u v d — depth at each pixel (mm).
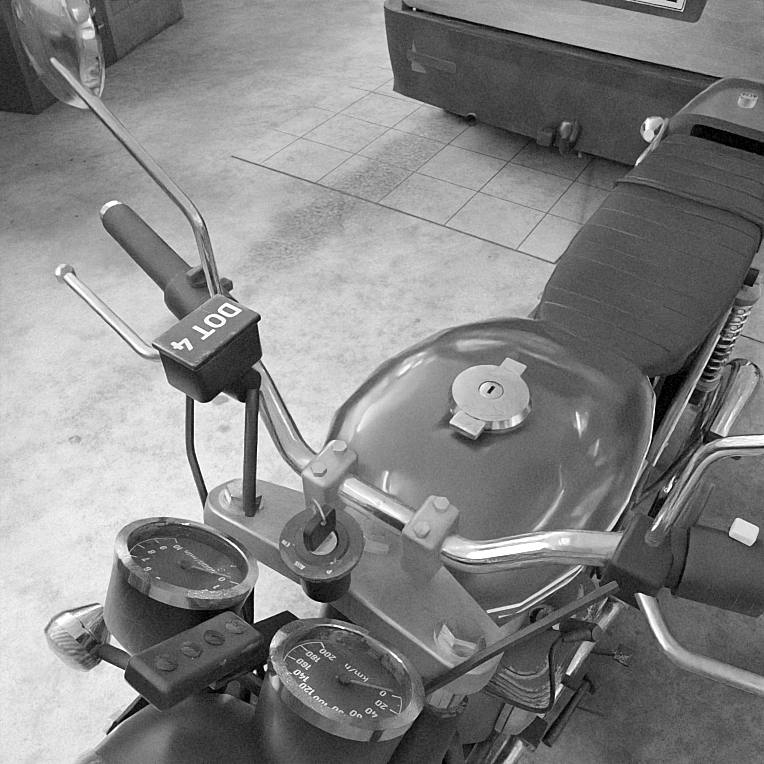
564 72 2333
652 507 1415
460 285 2373
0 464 1824
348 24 4215
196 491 1770
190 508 1733
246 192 2798
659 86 2198
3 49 3110
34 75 3248
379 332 2201
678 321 981
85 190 2815
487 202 2749
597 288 1033
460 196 2779
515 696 832
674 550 393
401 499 559
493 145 3090
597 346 805
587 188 2834
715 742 1343
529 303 2307
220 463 1834
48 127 3230
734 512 1729
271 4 4497
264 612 1541
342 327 2217
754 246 1096
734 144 1401
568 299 1006
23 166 2964
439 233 2594
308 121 3251
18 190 2821
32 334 2190
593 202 2758
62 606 1543
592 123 2403
